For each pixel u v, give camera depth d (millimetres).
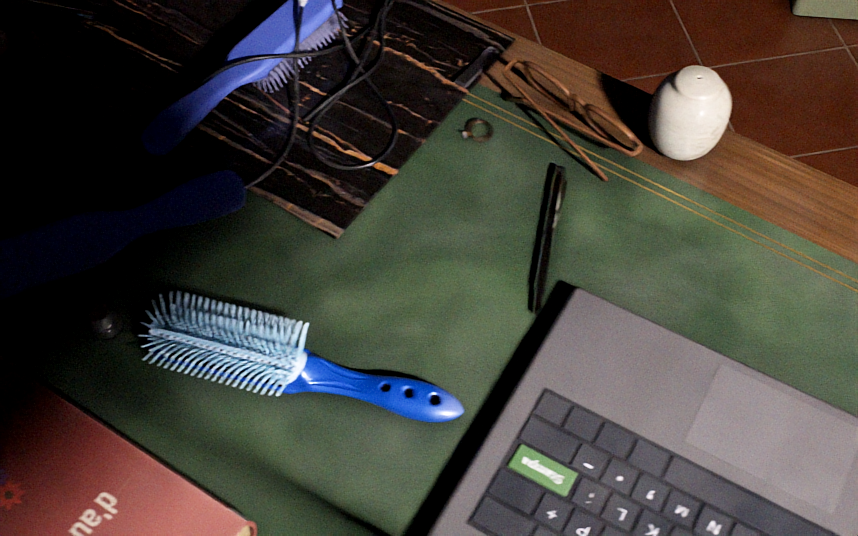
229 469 610
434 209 722
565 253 697
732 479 582
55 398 607
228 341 638
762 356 648
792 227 707
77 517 563
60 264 658
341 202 724
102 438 591
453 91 786
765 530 563
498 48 812
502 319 668
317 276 691
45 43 827
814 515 568
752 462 587
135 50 820
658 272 687
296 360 626
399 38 821
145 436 624
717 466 587
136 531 558
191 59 812
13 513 565
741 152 748
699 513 570
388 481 604
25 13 848
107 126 775
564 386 619
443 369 647
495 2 1979
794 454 590
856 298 671
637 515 570
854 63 1861
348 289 684
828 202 719
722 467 586
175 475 576
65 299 684
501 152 752
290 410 632
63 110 786
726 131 760
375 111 775
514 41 820
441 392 620
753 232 705
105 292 687
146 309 678
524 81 795
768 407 607
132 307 679
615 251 698
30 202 733
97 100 788
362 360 652
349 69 802
